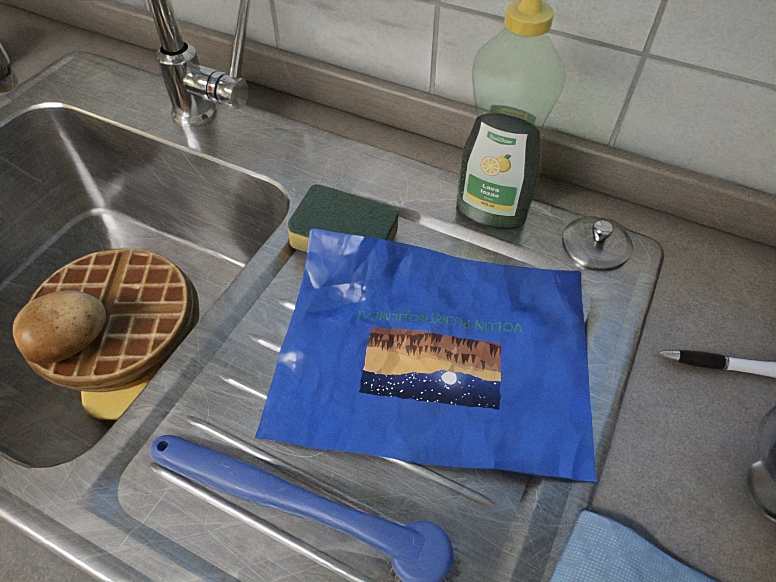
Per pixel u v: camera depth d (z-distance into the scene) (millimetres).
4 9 867
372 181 649
